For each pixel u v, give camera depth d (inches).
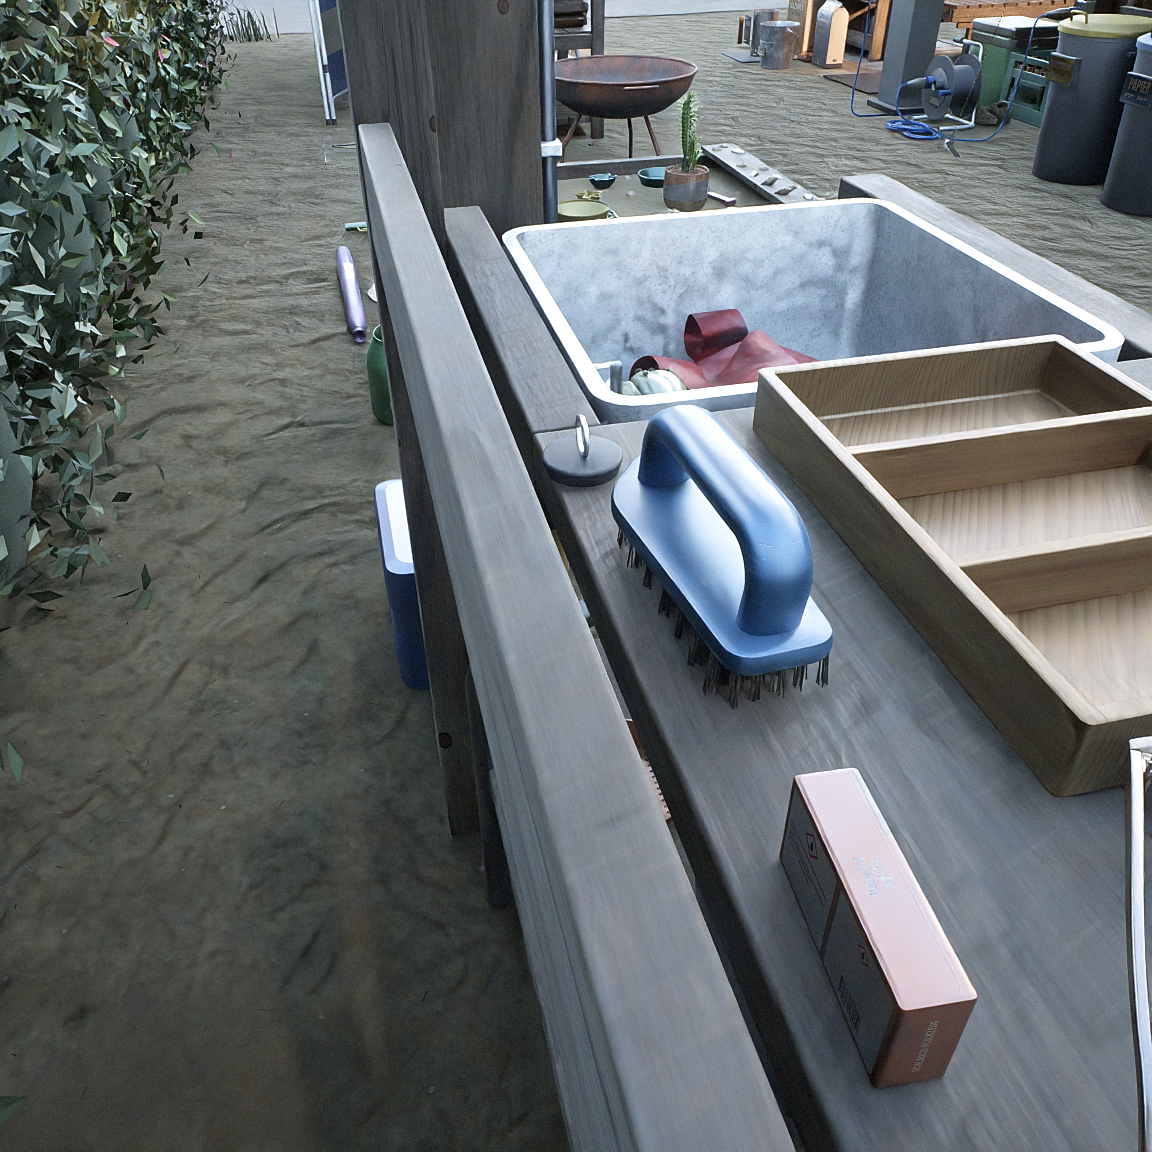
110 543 79.69
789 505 14.55
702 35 299.39
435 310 19.10
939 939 10.47
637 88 145.52
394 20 31.26
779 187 127.28
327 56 198.10
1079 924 12.46
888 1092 10.80
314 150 186.88
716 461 15.52
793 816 12.51
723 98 221.89
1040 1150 10.30
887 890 10.97
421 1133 42.48
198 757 60.59
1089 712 13.30
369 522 81.86
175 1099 43.73
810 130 194.75
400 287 20.52
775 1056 11.99
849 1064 11.06
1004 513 19.76
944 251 34.06
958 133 191.70
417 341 17.98
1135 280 125.19
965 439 19.72
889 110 204.95
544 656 10.79
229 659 68.05
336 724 62.71
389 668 66.99
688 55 269.65
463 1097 43.68
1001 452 20.13
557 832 8.86
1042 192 157.92
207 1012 47.01
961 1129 10.48
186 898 52.24
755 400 22.70
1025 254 33.08
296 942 50.04
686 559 16.58
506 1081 44.21
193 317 119.16
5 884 53.17
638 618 17.57
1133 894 11.06
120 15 119.87
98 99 78.61
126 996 47.76
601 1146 8.51
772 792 14.27
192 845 55.06
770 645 14.75
